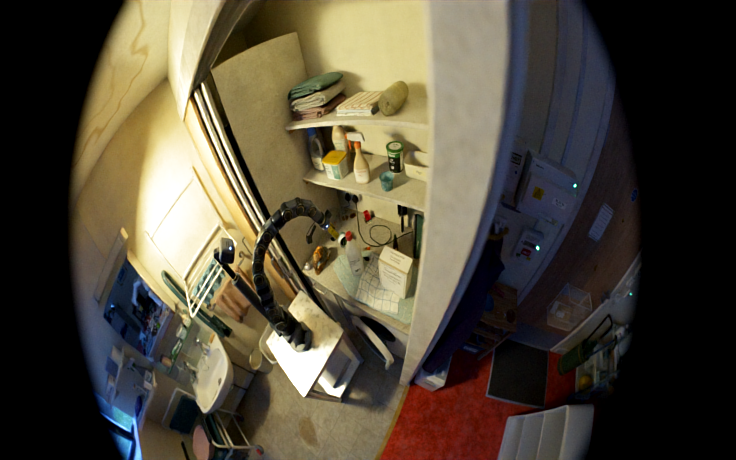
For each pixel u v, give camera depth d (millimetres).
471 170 136
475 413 1012
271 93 767
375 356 1616
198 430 742
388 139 963
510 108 94
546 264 660
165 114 581
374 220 1397
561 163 385
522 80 74
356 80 836
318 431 1259
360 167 862
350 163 1078
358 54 736
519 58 66
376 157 1053
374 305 955
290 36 739
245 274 1436
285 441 1202
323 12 647
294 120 904
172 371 743
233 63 534
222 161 704
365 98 728
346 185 950
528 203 547
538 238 624
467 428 963
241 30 857
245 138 711
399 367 1497
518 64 69
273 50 687
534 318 927
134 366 364
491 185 143
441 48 94
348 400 1411
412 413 1216
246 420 1320
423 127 535
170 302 758
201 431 763
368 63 745
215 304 1140
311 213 707
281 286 1709
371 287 1023
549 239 598
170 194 751
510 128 102
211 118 577
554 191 418
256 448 1061
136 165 456
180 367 829
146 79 299
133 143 399
